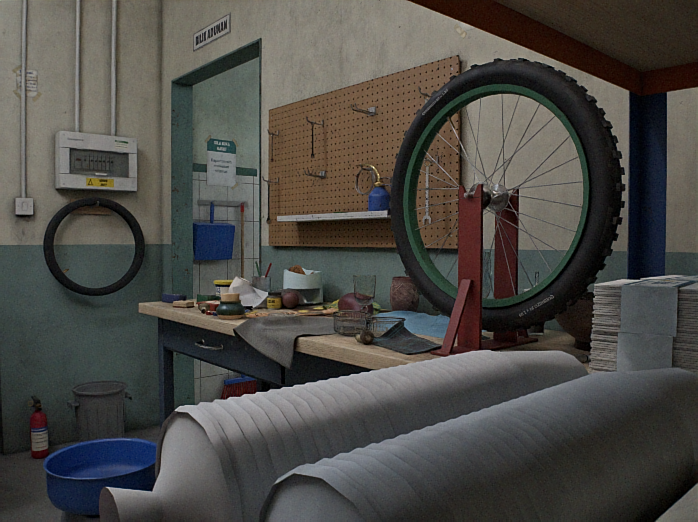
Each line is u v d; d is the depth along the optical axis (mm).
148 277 3490
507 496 234
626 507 285
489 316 1317
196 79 3325
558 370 470
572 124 1165
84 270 3244
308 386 348
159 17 3475
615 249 1477
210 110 3721
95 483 1840
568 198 1571
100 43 3254
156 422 3546
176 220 3424
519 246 1690
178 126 3412
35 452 2947
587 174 1139
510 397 409
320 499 215
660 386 371
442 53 1883
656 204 803
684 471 339
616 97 1463
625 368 558
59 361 3168
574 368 490
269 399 324
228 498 268
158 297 3535
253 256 3967
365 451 245
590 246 1132
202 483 277
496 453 250
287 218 2339
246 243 3928
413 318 1730
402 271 2042
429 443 252
